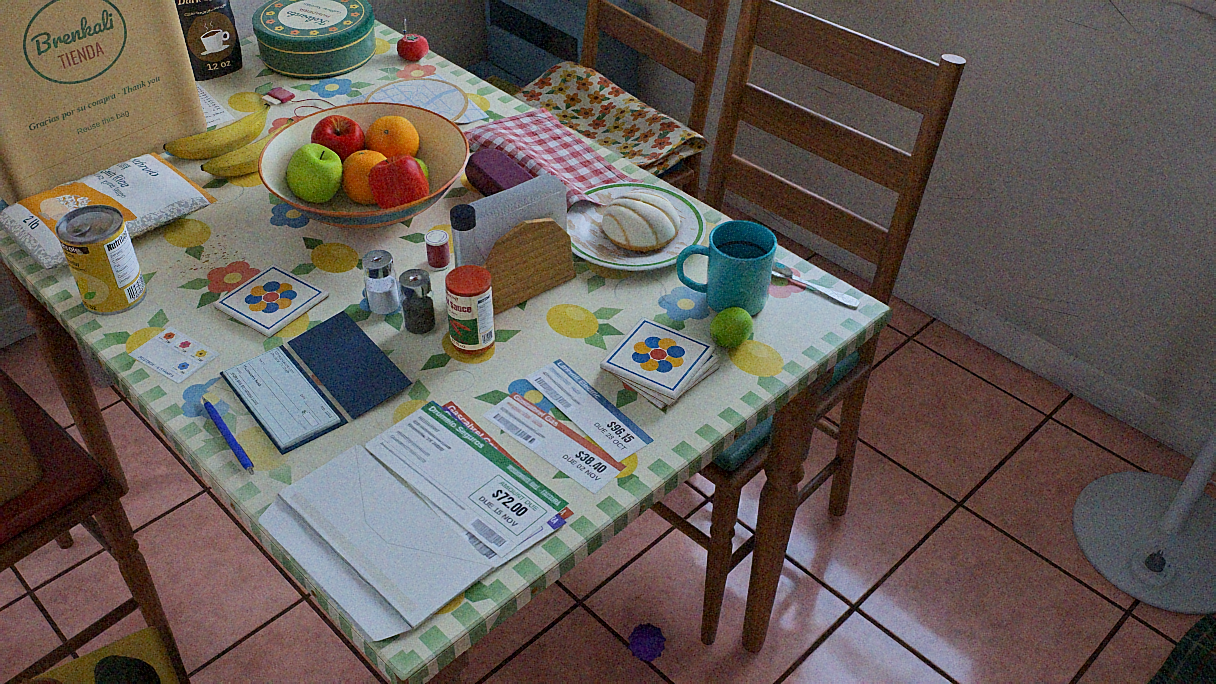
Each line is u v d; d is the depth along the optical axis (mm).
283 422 1211
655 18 2765
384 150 1513
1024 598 1963
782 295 1402
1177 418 2200
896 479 2169
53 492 1510
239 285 1400
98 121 1530
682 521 1763
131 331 1331
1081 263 2210
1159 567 1958
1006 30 2095
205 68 1785
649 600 1947
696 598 1952
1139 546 2015
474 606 1045
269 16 1818
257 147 1581
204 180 1577
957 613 1937
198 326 1340
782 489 1588
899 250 1663
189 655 1850
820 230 1760
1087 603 1957
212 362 1292
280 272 1407
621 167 1620
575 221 1492
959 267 2435
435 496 1139
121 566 1661
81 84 1488
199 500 2101
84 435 1982
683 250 1336
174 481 2136
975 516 2102
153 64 1553
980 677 1843
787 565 2009
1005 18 2086
